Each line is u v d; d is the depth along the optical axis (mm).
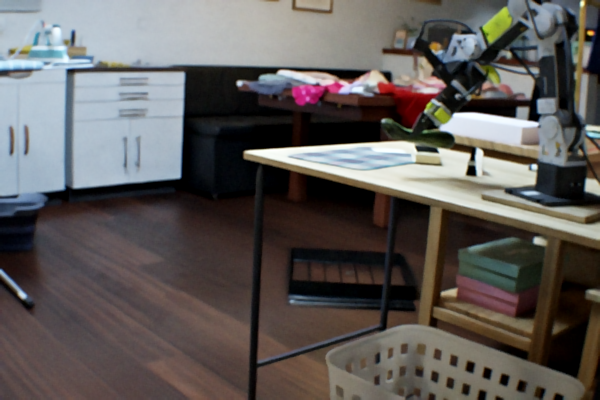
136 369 2115
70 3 4289
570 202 1225
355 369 1815
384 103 3732
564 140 1236
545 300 1862
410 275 3037
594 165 1900
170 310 2626
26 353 2135
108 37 4525
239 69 5101
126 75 4242
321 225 4049
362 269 3275
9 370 2001
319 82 4258
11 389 1886
